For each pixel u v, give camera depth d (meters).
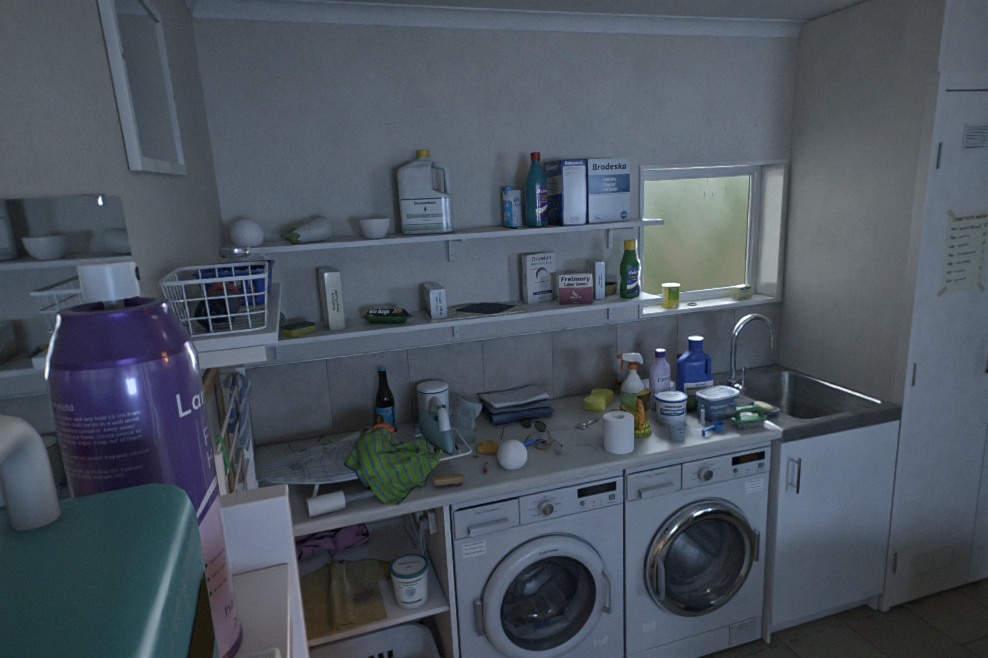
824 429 2.289
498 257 2.441
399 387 2.409
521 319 2.525
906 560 2.583
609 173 2.333
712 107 2.608
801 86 2.679
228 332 0.974
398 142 2.235
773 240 2.873
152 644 0.118
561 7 2.223
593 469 2.004
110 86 0.891
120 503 0.161
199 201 1.623
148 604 0.126
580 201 2.261
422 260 2.348
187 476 0.223
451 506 1.909
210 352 0.951
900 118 2.276
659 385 2.429
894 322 2.387
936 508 2.577
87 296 0.210
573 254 2.541
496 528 1.940
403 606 1.968
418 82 2.216
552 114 2.395
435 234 2.147
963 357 2.448
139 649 0.114
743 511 2.292
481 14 2.210
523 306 2.375
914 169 2.246
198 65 1.986
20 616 0.119
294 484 1.971
